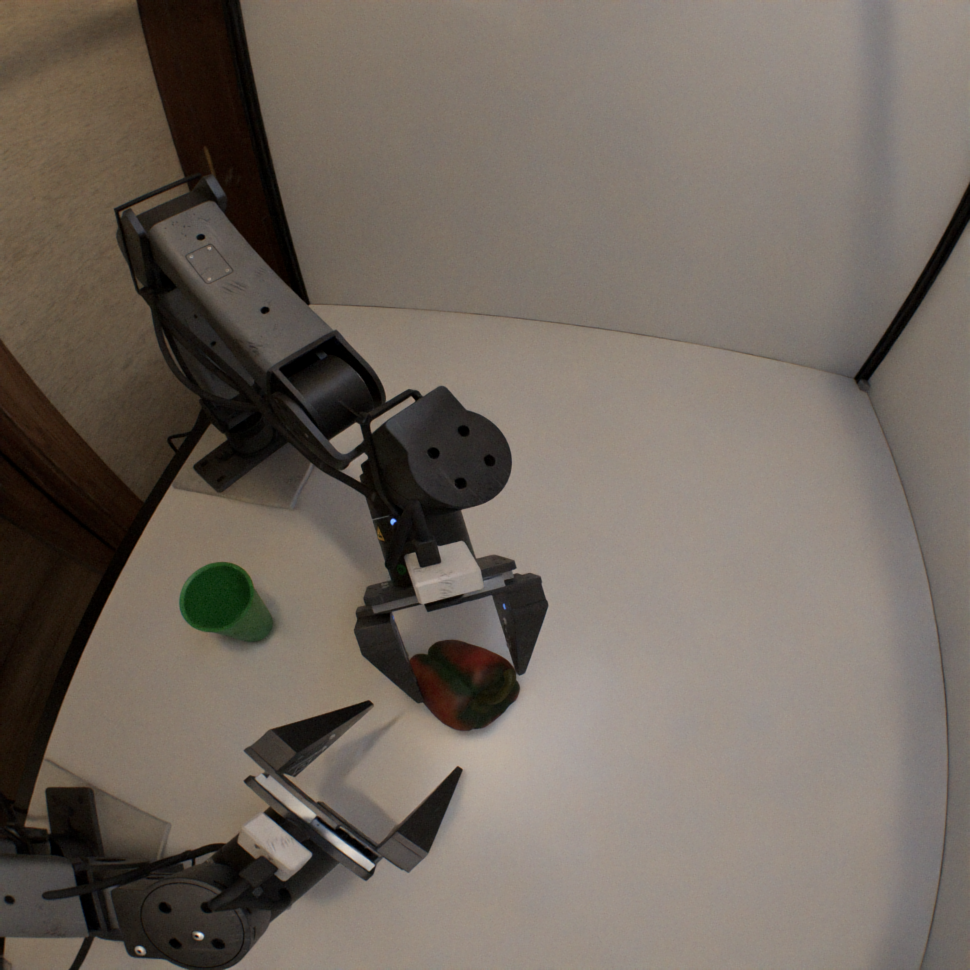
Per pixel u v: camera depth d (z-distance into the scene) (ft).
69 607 4.201
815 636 1.755
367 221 2.491
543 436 2.376
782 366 2.750
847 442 2.386
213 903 0.509
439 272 2.746
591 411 2.477
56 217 1.649
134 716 1.547
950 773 1.304
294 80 1.741
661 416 2.464
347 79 1.739
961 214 1.531
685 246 2.294
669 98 1.621
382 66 1.672
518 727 1.599
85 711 1.531
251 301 1.043
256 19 1.416
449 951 1.103
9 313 1.609
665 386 2.600
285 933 1.105
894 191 1.640
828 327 2.470
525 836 1.365
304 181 2.285
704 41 1.331
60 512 2.672
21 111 1.140
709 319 2.662
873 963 0.864
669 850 1.307
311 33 1.509
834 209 1.853
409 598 1.075
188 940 0.465
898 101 1.242
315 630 1.805
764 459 2.304
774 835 1.297
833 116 1.444
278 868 0.624
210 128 2.343
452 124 1.927
